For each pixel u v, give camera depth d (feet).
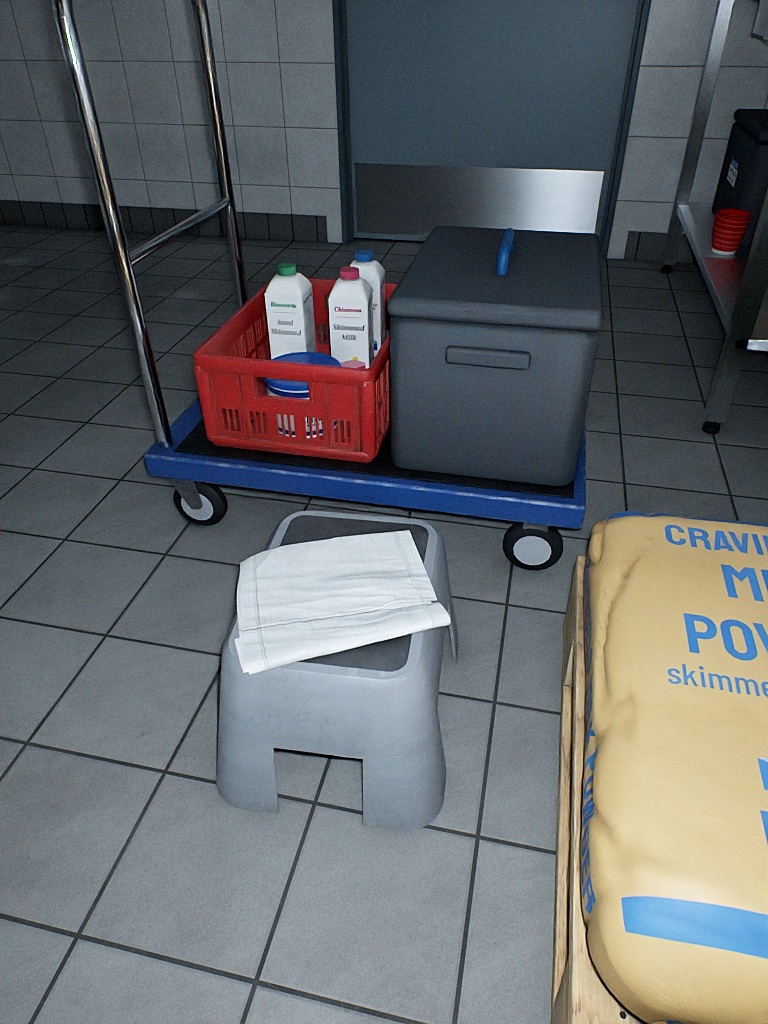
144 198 9.408
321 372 3.598
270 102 8.393
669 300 7.409
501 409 3.495
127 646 3.569
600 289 3.397
